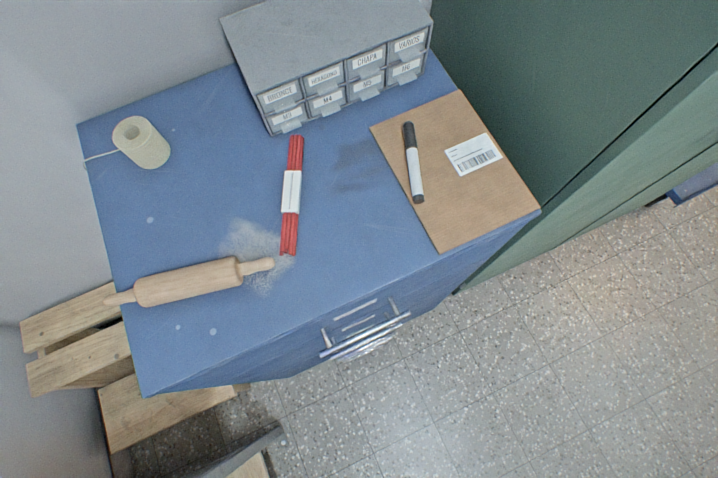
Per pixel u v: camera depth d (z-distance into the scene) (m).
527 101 0.564
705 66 0.331
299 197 0.531
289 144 0.563
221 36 0.580
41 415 1.054
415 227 0.518
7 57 0.481
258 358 0.580
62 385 0.943
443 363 1.361
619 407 1.289
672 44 0.349
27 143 0.599
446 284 0.802
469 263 0.660
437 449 1.274
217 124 0.587
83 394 1.236
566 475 1.233
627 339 1.358
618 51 0.400
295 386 1.359
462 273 0.749
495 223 0.509
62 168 0.671
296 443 1.300
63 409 1.134
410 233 0.515
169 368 0.473
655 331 1.363
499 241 0.582
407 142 0.537
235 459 0.851
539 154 0.588
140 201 0.550
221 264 0.470
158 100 0.607
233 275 0.468
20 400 1.012
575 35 0.441
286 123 0.577
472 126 0.559
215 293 0.501
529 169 0.628
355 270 0.502
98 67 0.541
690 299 1.393
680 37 0.340
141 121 0.528
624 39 0.389
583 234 1.491
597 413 1.287
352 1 0.526
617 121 0.436
